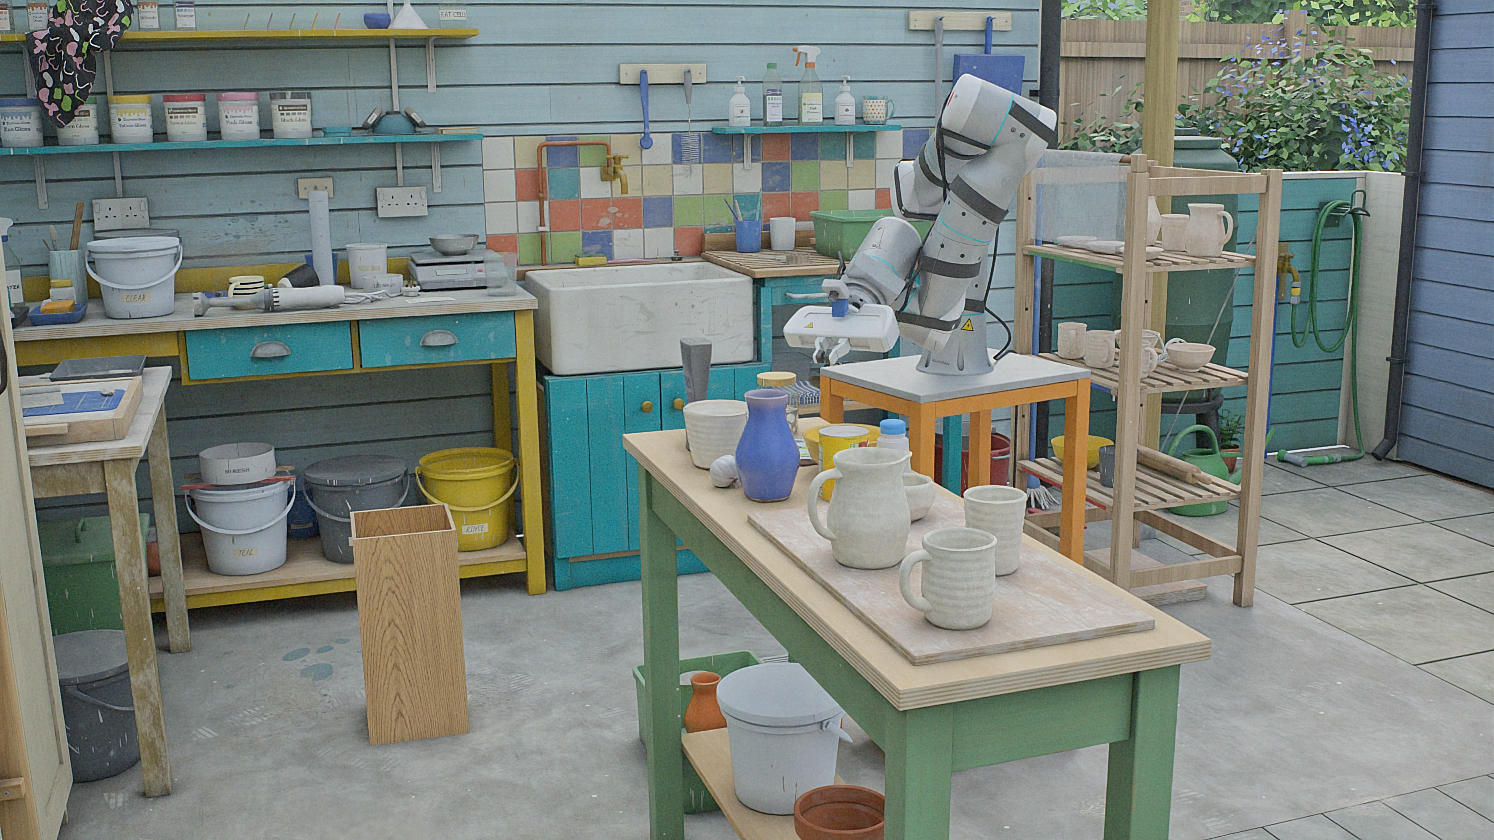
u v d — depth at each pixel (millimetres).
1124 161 3541
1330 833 2667
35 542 2598
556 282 4326
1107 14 9401
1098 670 1501
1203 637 1549
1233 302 5311
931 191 2687
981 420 3139
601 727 3184
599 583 4126
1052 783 2893
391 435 4390
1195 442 5387
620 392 3994
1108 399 5218
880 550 1740
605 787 2903
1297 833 2670
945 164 2573
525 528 3998
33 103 3742
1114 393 3654
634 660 3566
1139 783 1585
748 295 4082
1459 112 4922
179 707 3298
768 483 2075
